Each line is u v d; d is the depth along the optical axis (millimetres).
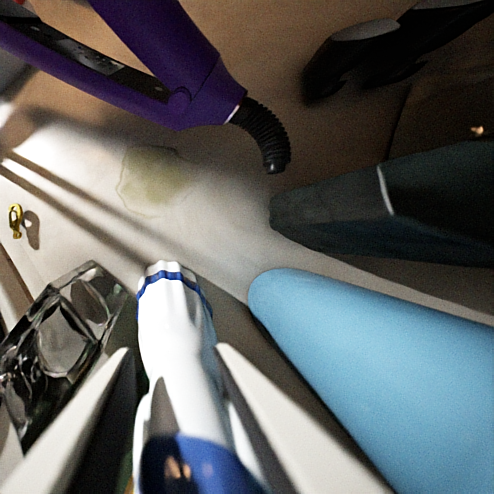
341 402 58
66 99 161
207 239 111
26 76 177
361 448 59
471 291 89
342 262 96
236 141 117
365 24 100
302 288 77
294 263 99
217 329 103
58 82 167
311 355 64
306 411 92
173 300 69
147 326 65
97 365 116
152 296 76
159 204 122
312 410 92
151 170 129
